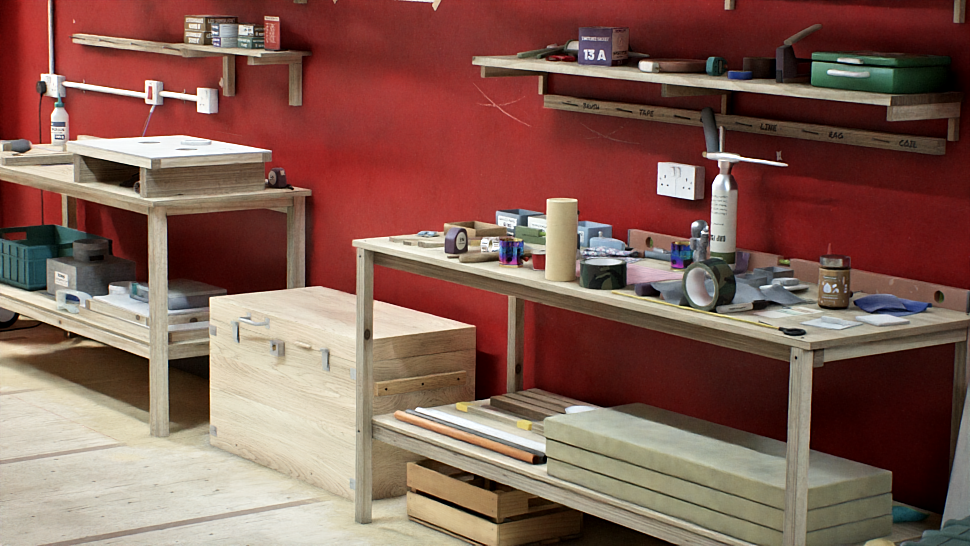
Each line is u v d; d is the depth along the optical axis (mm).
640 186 5931
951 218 5056
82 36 8467
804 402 4639
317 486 6460
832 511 4812
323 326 6416
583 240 5903
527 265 5571
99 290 7833
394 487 6358
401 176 6848
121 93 8269
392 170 6885
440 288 6729
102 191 7155
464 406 6136
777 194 5509
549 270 5337
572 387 6245
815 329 4737
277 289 7510
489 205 6490
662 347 5915
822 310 4977
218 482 6489
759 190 5560
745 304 4951
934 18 5047
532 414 6043
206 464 6702
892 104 4850
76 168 7339
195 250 7952
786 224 5493
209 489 6407
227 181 7123
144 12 8110
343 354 6283
